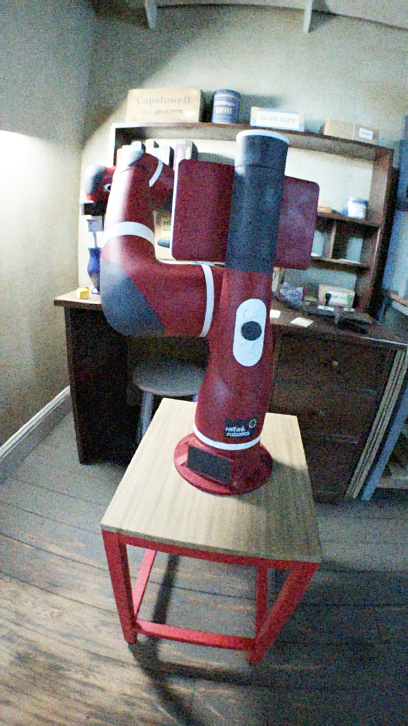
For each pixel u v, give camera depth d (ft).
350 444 3.696
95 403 4.669
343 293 4.469
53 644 2.098
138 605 2.272
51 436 4.954
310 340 3.318
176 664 2.115
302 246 1.775
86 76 4.060
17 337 4.000
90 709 1.652
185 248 1.634
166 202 2.570
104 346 4.755
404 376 3.592
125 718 1.633
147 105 3.736
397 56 3.377
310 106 3.937
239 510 1.751
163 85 4.092
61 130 3.928
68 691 1.749
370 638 2.307
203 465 1.943
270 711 1.751
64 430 5.157
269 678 2.021
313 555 1.465
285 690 1.915
